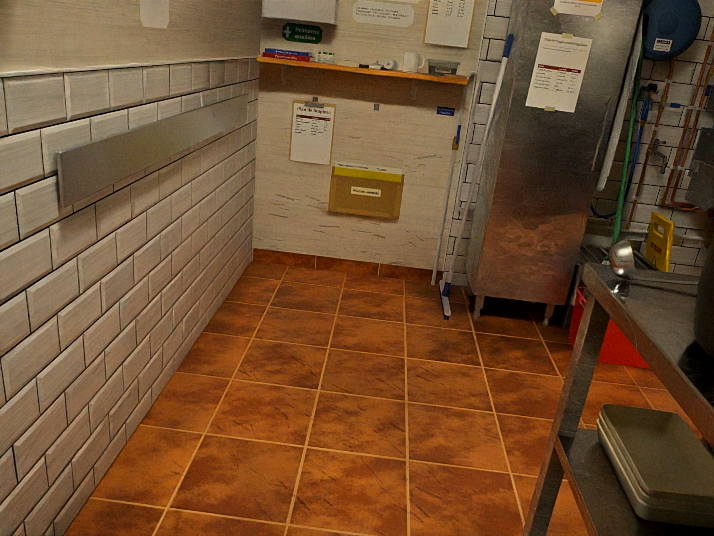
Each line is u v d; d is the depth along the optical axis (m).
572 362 1.197
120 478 1.667
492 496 1.757
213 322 2.609
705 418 0.701
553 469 1.268
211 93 2.216
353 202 3.157
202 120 2.074
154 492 1.631
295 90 3.000
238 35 2.516
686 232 3.118
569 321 2.919
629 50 2.388
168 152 1.787
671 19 2.611
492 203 2.658
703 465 1.092
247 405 2.058
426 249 3.260
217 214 2.508
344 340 2.580
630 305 0.971
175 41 1.814
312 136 3.057
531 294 2.803
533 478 1.853
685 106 2.891
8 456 1.178
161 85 1.729
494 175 2.650
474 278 2.842
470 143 3.032
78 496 1.512
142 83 1.595
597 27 2.366
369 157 3.097
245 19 2.596
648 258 2.993
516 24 2.559
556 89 2.460
